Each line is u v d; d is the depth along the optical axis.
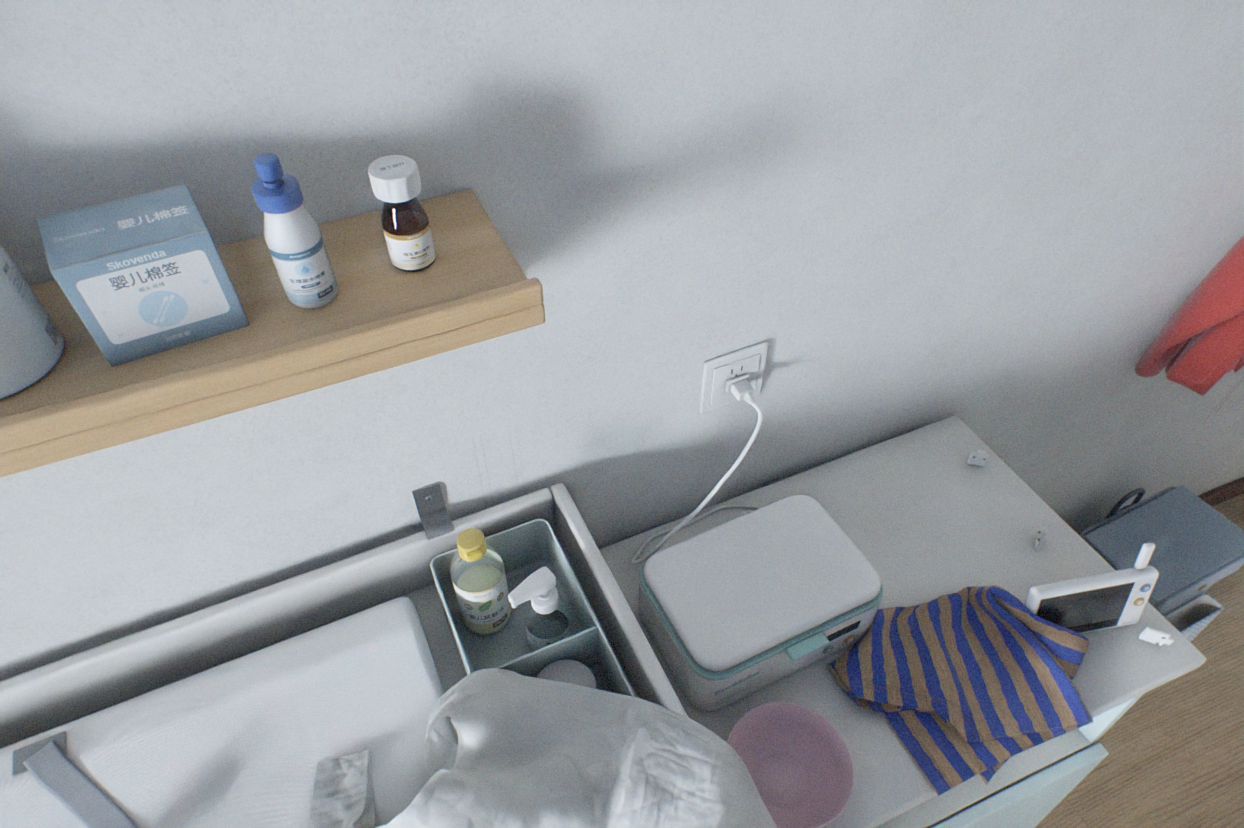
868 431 1.275
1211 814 1.721
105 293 0.540
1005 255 1.114
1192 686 1.889
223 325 0.591
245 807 0.823
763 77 0.770
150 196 0.569
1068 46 0.908
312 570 0.926
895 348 1.154
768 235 0.906
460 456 0.936
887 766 0.957
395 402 0.843
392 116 0.652
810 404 1.160
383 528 0.963
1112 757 1.786
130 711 0.839
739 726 0.934
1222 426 1.871
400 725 0.872
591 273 0.837
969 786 1.214
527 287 0.603
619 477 1.088
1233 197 1.249
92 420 0.532
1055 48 0.902
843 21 0.767
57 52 0.545
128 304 0.551
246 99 0.603
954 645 1.033
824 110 0.825
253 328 0.599
